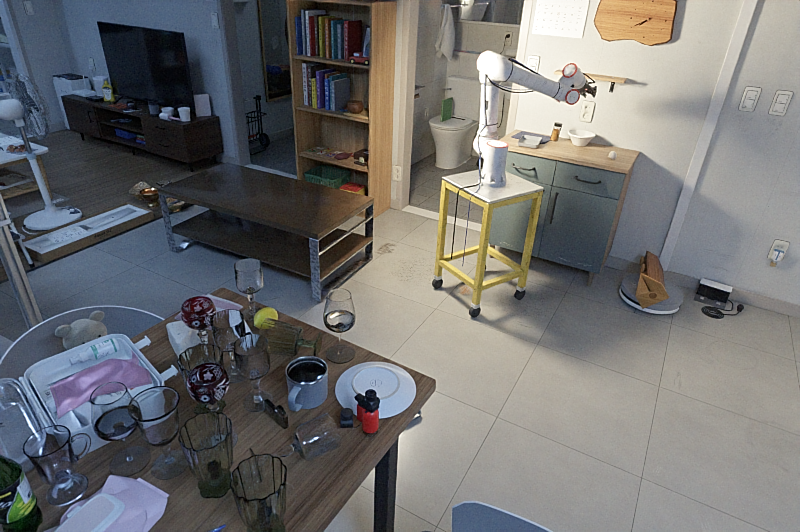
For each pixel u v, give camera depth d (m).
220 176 3.435
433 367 2.543
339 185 4.326
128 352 1.363
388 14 3.421
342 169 4.279
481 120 2.742
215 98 4.688
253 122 5.333
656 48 2.862
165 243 3.526
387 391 1.317
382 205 4.077
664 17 2.752
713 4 2.661
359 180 4.239
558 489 1.970
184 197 3.128
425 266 3.403
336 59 3.631
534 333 2.818
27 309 2.030
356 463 1.147
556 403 2.365
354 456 1.163
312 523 1.020
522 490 1.959
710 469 2.080
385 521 1.590
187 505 1.042
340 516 1.835
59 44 5.417
